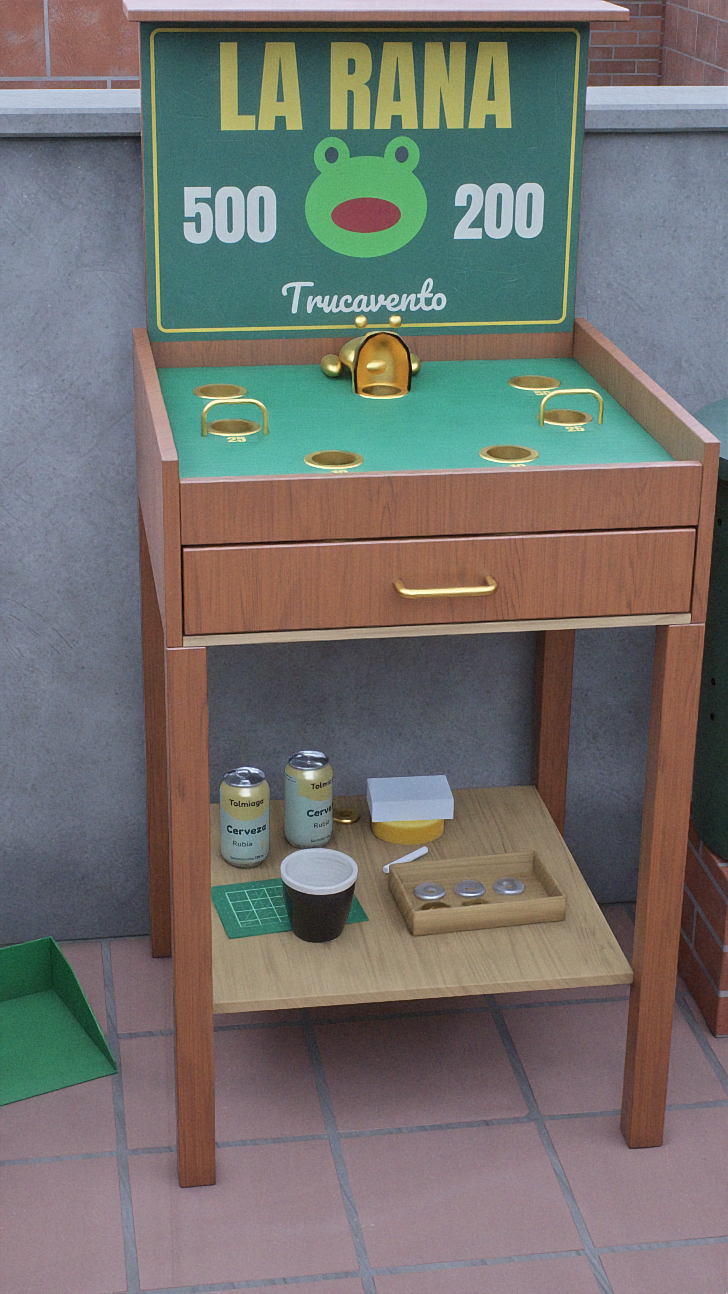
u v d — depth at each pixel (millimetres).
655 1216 2436
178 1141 2447
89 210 2617
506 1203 2455
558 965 2506
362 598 2218
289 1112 2618
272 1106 2630
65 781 2911
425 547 2207
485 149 2622
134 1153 2537
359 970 2488
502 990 2473
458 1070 2711
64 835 2942
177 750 2253
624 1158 2540
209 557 2172
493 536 2217
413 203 2634
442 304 2690
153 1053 2737
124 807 2941
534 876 2703
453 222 2651
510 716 2985
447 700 2958
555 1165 2527
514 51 2582
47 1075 2679
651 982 2467
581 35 2587
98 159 2595
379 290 2670
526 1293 2306
